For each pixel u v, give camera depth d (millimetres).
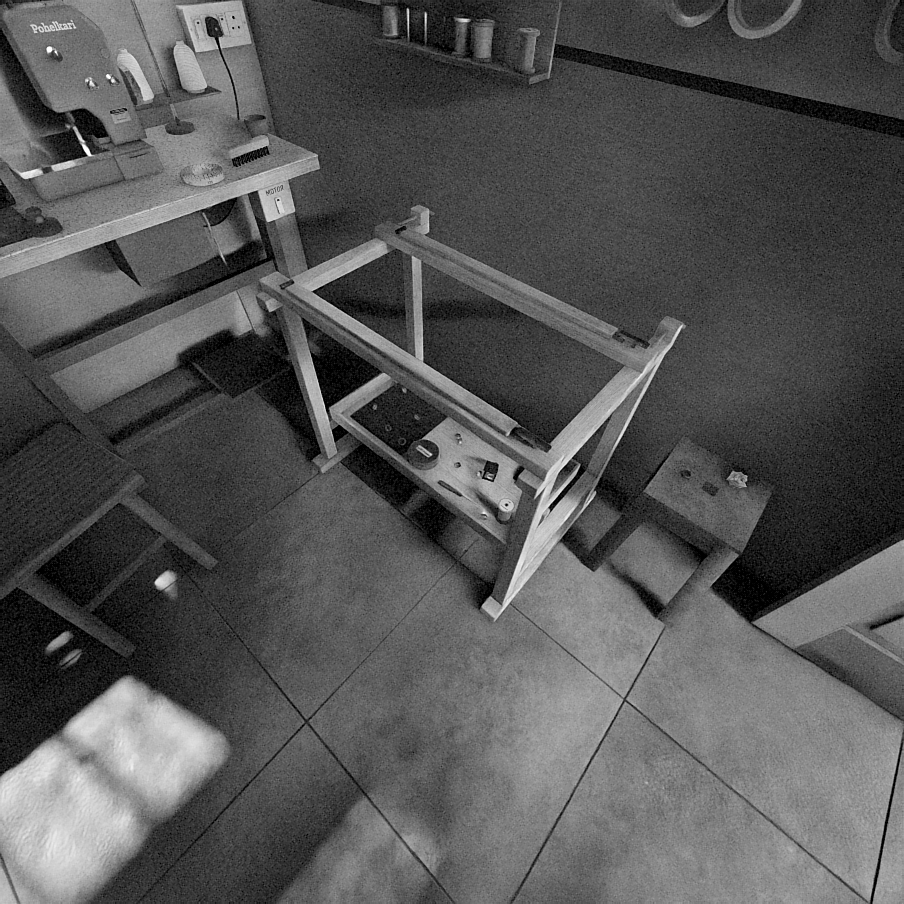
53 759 1018
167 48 1284
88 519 901
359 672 1150
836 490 1030
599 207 1014
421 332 1522
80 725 1059
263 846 939
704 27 733
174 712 1082
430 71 1093
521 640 1212
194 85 1273
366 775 1019
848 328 839
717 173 834
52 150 1031
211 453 1563
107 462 974
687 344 1063
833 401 927
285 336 1131
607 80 863
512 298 1001
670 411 1203
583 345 1267
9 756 1018
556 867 934
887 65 633
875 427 904
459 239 1343
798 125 726
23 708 1076
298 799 989
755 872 940
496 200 1180
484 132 1092
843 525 1068
